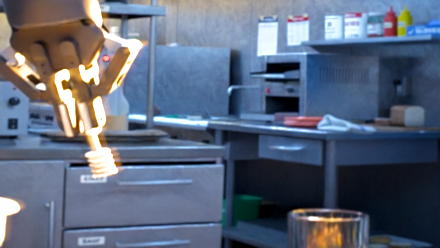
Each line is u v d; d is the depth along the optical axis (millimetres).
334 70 4600
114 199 2737
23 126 3083
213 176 2877
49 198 2657
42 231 2638
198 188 2852
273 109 4838
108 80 798
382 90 4886
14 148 2629
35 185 2644
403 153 4111
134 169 2773
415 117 4230
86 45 796
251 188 5890
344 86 4615
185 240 2817
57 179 2673
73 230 2678
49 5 770
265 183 5758
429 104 4567
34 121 7146
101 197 2721
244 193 5955
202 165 2868
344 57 4632
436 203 4453
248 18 6110
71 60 797
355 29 4785
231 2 6316
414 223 4570
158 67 5962
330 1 5354
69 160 2717
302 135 4030
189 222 2853
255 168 5872
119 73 794
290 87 4627
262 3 5979
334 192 3888
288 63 4879
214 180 2877
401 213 4661
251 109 5978
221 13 6419
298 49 5587
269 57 4816
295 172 5494
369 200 4887
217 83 6123
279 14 5799
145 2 7478
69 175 2689
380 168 4838
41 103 6992
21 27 783
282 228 4495
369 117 4659
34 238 2626
